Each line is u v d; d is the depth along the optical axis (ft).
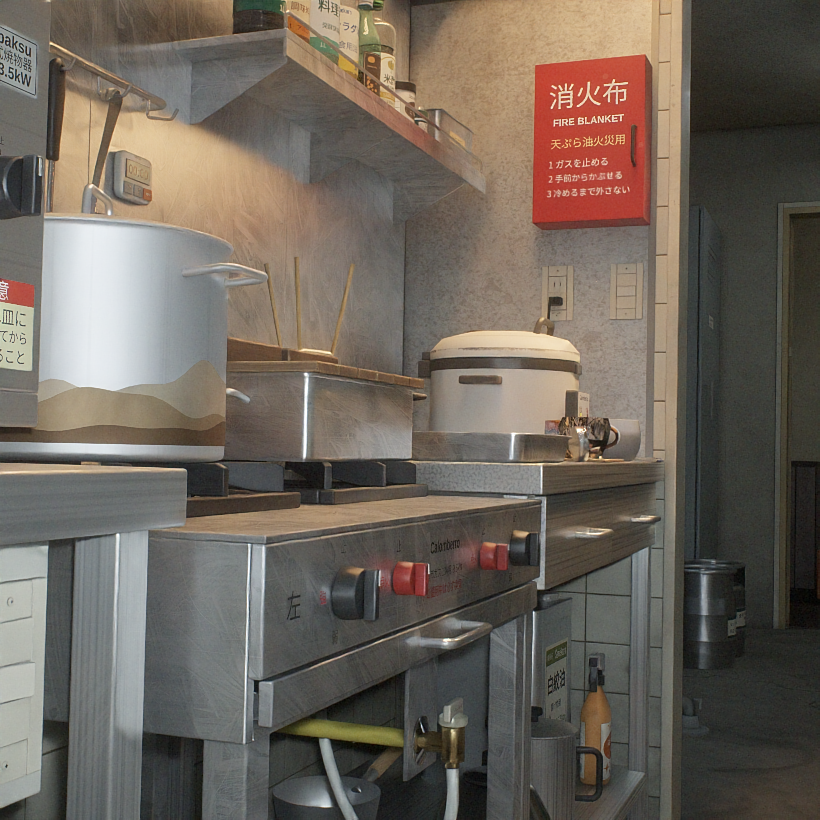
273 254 6.818
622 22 8.314
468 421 7.309
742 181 18.688
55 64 4.634
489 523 4.254
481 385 7.279
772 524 18.317
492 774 4.821
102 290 3.215
